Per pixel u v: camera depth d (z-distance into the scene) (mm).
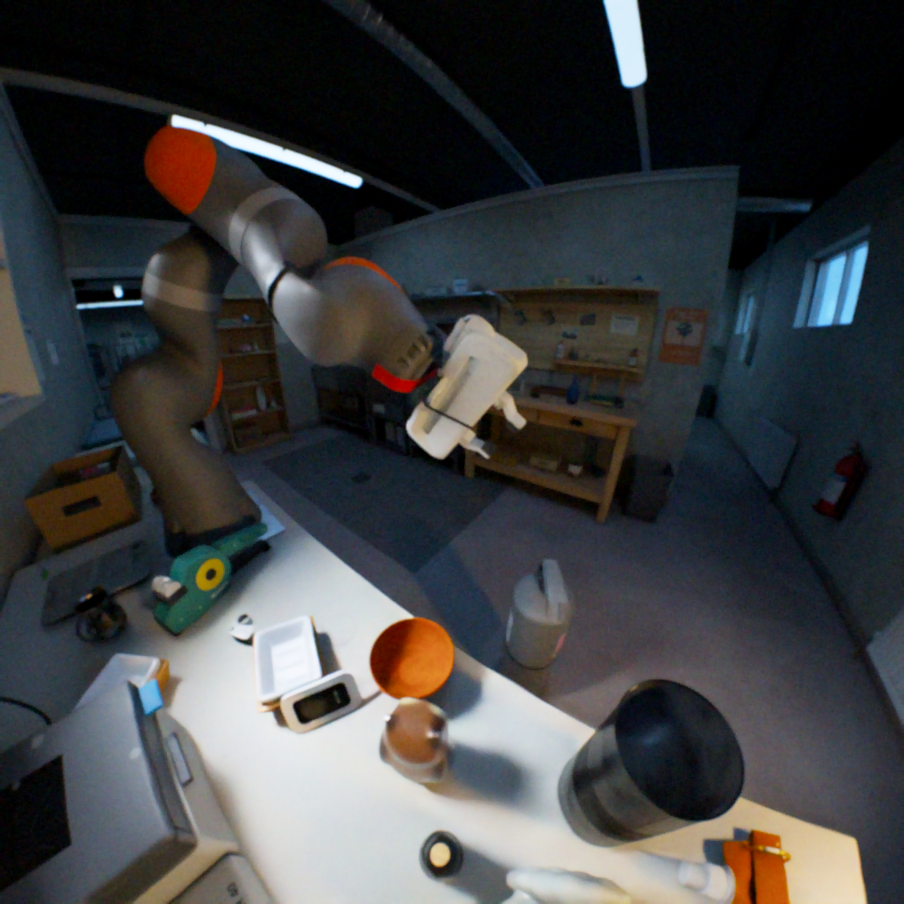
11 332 320
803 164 1738
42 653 263
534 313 2460
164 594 349
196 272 381
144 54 936
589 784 174
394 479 2704
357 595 495
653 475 1959
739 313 4367
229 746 246
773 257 2966
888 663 648
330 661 374
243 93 1524
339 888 146
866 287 1286
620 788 141
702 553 1713
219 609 429
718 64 1127
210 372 513
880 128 908
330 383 3685
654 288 1689
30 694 208
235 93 1503
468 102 1440
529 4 1012
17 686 207
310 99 1738
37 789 89
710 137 1844
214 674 324
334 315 281
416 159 2812
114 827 94
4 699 146
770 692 842
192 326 423
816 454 1739
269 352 3107
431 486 2599
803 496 1797
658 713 204
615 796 144
